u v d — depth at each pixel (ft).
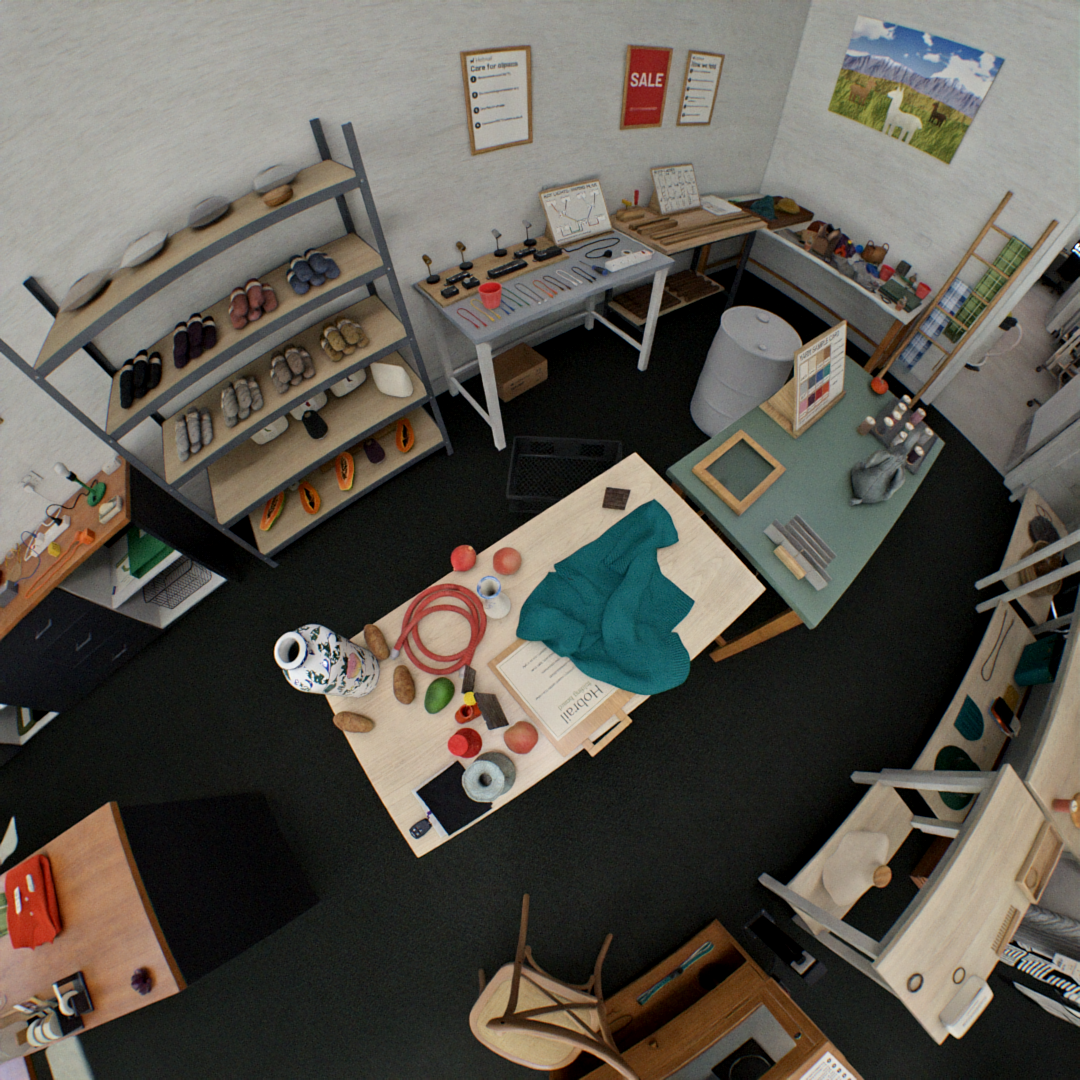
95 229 2.719
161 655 6.262
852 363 5.197
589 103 5.163
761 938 3.791
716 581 3.692
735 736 5.584
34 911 1.817
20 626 3.742
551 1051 2.616
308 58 2.814
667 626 3.503
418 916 4.487
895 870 4.227
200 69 2.254
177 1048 2.838
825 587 3.670
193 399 5.280
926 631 6.030
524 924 4.062
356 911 4.470
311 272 4.059
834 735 5.422
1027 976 2.689
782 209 8.219
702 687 5.966
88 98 1.763
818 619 3.529
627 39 4.325
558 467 7.840
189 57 2.093
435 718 3.229
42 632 4.009
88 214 2.551
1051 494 6.317
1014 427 8.422
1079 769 2.298
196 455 4.676
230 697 5.962
